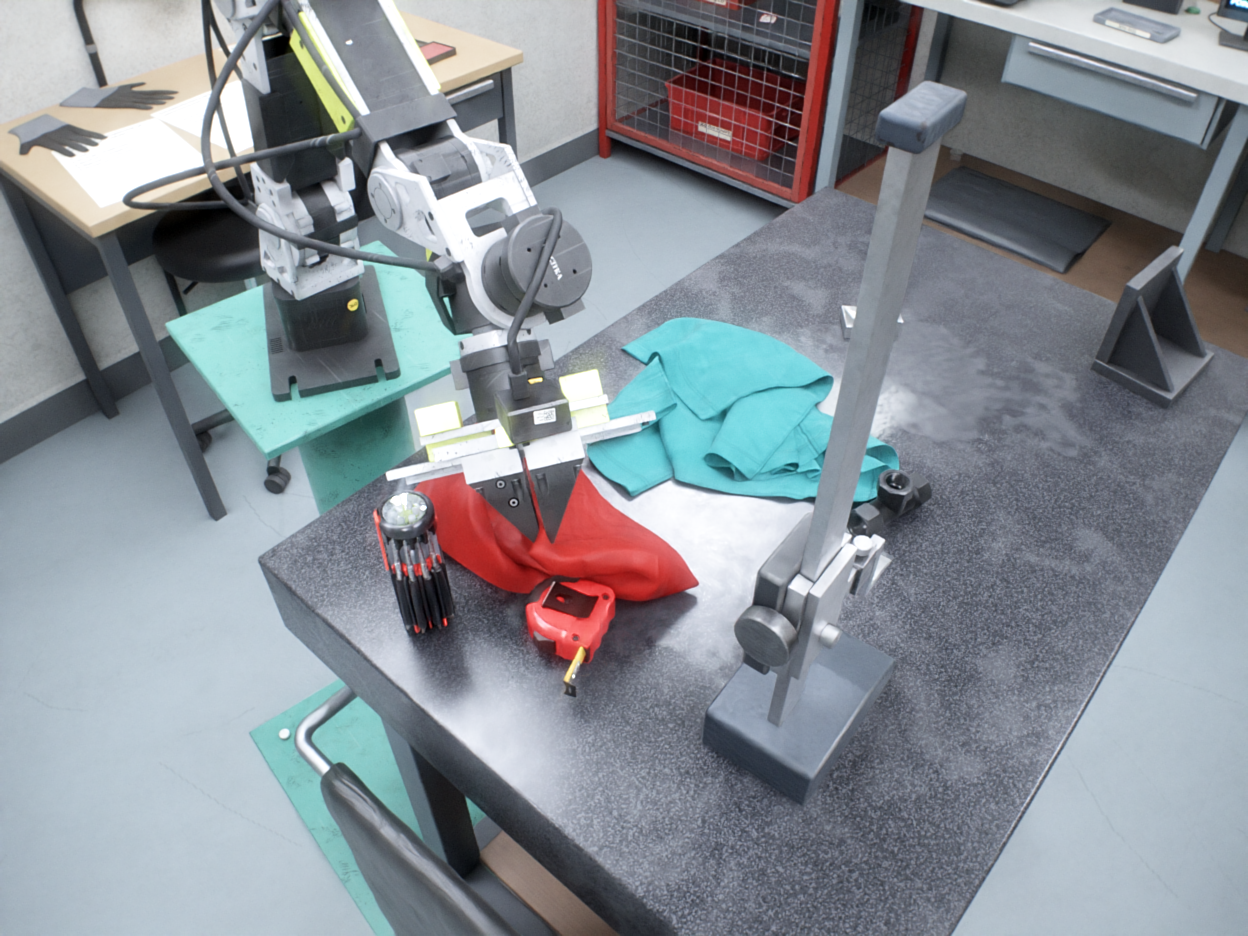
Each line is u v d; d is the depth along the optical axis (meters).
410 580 0.683
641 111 3.318
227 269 1.766
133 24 1.910
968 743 0.672
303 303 0.918
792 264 1.131
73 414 2.232
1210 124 1.877
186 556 1.949
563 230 0.613
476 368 0.673
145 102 1.822
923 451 0.896
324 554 0.792
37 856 1.473
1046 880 1.483
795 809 0.635
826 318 1.051
